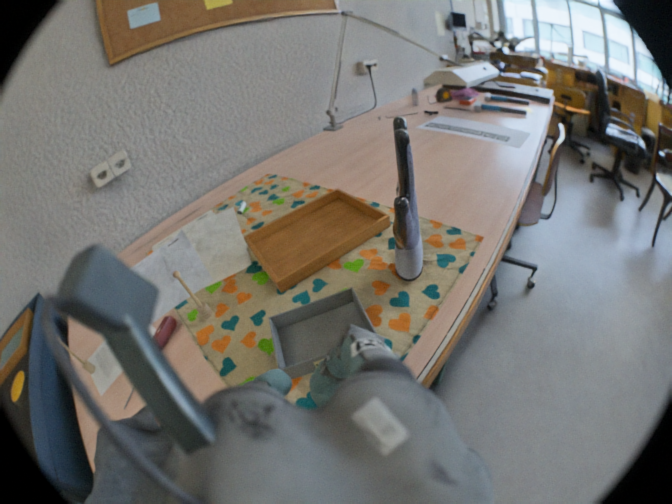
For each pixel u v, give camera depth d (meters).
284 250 0.539
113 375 0.362
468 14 1.958
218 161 0.931
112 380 0.354
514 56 1.980
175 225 0.750
